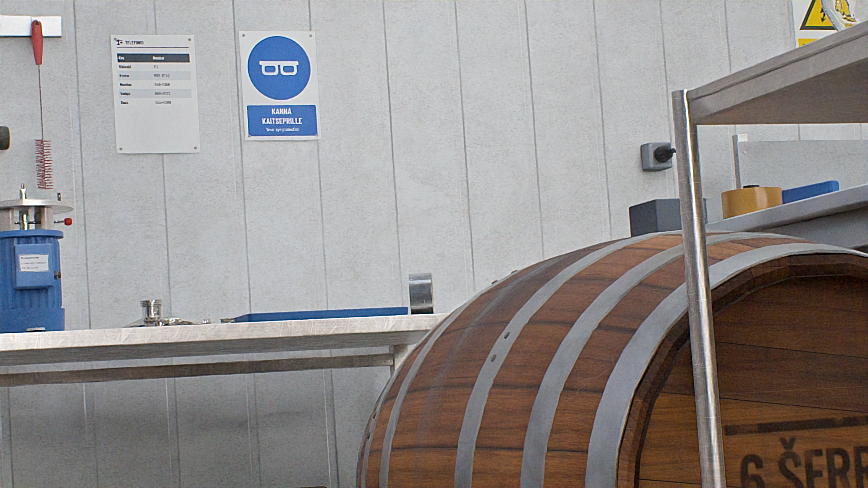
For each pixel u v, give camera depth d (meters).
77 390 4.615
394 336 4.299
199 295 4.741
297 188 4.856
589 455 2.165
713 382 2.009
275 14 4.888
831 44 1.764
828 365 2.280
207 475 4.698
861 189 2.965
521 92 5.094
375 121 4.947
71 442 4.597
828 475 2.263
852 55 1.738
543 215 5.076
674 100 2.040
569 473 2.193
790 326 2.268
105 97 4.717
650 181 5.194
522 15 5.124
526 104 5.100
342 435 4.825
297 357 4.808
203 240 4.760
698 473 2.207
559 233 5.086
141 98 4.743
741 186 4.978
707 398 2.005
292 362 4.665
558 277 2.480
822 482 2.259
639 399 2.142
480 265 5.001
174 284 4.723
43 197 4.639
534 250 5.057
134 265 4.695
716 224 3.403
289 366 4.662
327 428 4.818
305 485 4.778
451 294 4.965
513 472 2.291
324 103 4.906
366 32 4.965
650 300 2.245
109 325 4.658
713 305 2.189
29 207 4.035
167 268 4.726
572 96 5.143
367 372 4.865
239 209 4.804
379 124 4.949
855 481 2.275
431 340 2.739
